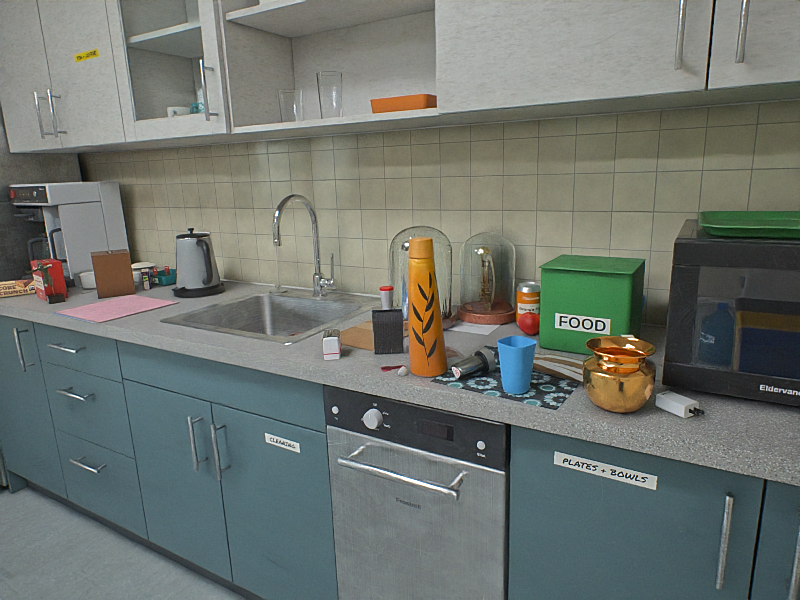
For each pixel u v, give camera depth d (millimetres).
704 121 1259
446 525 1152
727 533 832
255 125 1562
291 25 1628
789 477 777
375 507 1247
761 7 911
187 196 2226
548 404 972
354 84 1704
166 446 1653
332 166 1823
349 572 1340
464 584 1162
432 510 1162
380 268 1814
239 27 1593
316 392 1277
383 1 1426
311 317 1847
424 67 1573
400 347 1264
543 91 1119
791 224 1069
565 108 1217
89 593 1770
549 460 1007
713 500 874
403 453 1169
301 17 1547
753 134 1217
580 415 928
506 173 1525
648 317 1416
